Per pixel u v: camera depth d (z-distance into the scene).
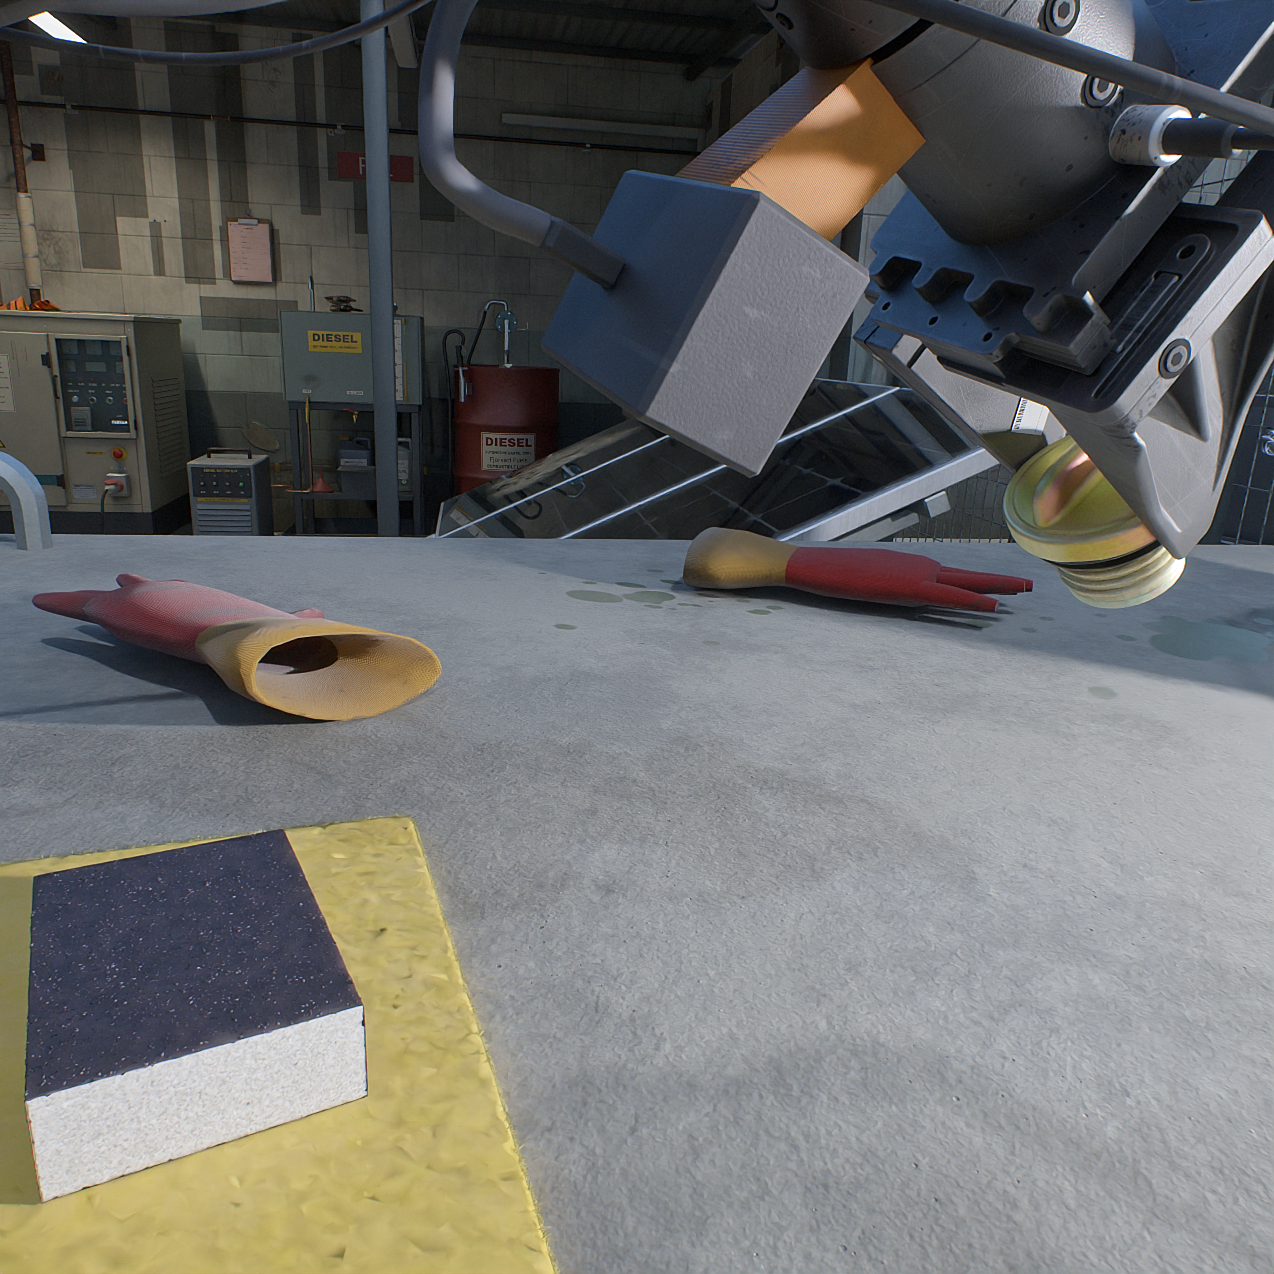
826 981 0.304
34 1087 0.205
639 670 0.587
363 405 5.184
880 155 0.205
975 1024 0.287
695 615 0.713
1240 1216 0.226
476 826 0.391
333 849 0.357
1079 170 0.208
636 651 0.623
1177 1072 0.271
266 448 5.712
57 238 5.249
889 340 0.280
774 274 0.185
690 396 0.190
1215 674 0.626
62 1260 0.196
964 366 0.247
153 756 0.442
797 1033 0.280
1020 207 0.216
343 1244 0.202
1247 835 0.411
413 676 0.527
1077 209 0.214
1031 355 0.225
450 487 5.446
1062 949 0.325
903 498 1.569
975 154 0.207
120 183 5.224
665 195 0.207
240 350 5.546
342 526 5.779
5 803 0.394
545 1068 0.262
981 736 0.507
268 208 5.368
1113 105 0.201
